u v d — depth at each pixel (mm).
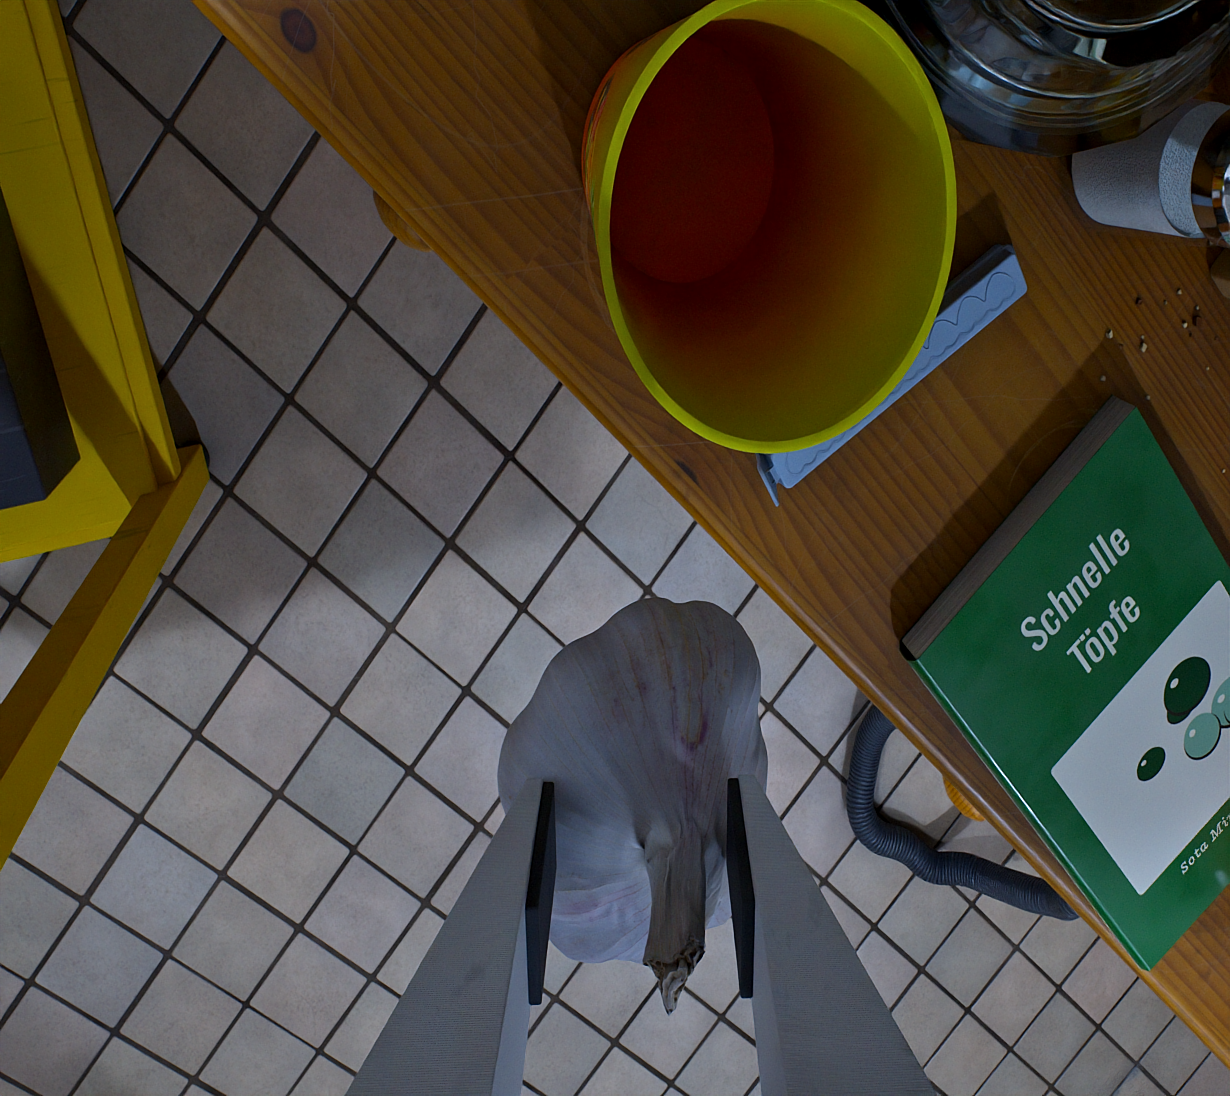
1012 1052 1682
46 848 1242
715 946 1496
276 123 1095
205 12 314
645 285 342
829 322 290
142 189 1083
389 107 329
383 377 1186
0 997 1278
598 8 335
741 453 386
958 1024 1640
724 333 317
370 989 1389
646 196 351
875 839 1460
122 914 1285
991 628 411
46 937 1271
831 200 310
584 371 365
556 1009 1464
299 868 1321
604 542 1298
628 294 302
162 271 1107
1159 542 419
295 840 1310
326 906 1343
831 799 1475
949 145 240
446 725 1315
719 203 357
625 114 224
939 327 376
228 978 1339
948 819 1529
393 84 328
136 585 878
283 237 1126
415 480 1226
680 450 380
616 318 236
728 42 326
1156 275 405
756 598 1365
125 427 1000
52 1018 1300
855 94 272
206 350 1137
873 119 269
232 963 1335
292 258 1133
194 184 1093
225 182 1100
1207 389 424
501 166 341
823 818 1480
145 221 1091
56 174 932
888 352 259
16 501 902
